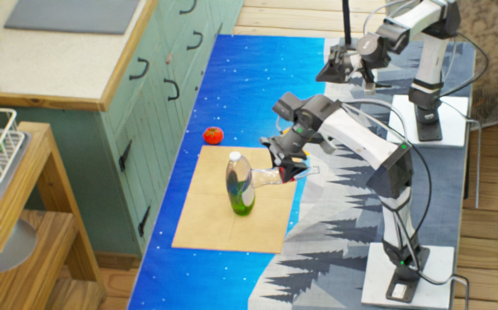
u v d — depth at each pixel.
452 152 3.558
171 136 4.431
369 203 3.437
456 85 3.768
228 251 3.347
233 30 5.258
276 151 3.019
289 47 3.962
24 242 3.724
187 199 3.495
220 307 3.208
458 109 3.664
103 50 3.805
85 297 4.077
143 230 4.212
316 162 3.570
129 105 3.948
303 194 3.481
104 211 4.071
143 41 4.024
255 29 5.251
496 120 4.672
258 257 3.323
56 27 3.895
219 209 3.458
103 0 3.986
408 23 3.230
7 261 3.689
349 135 2.911
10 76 3.748
